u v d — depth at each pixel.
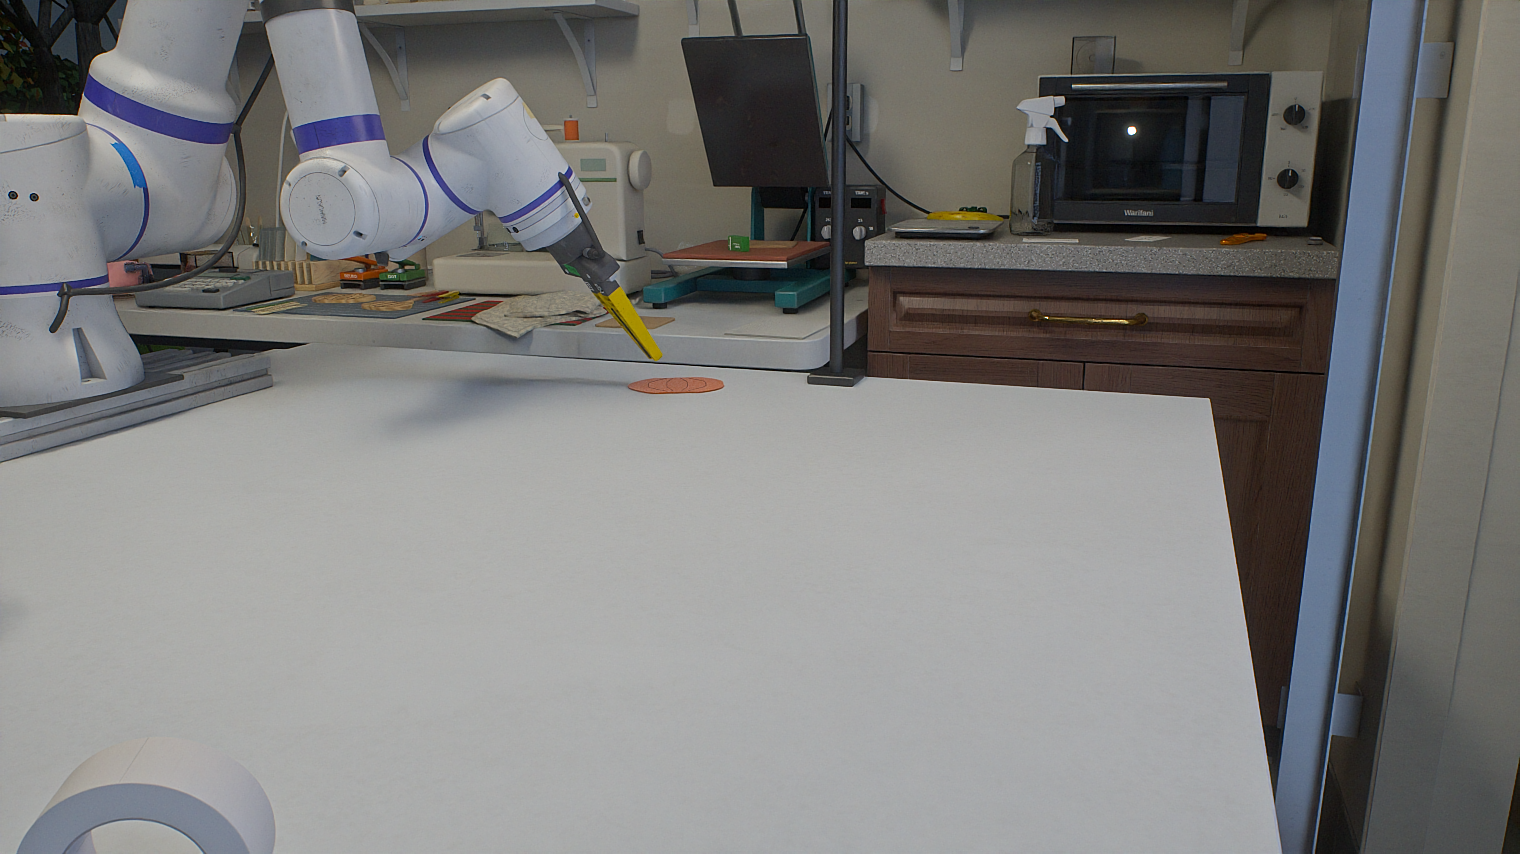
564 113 2.526
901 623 0.719
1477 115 1.181
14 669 0.661
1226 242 1.695
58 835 0.393
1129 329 1.753
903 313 1.850
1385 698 1.357
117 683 0.643
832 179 1.376
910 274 1.827
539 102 2.537
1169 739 0.577
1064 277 1.756
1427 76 1.260
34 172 1.114
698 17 2.380
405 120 2.649
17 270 1.120
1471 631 1.310
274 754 0.568
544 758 0.564
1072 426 1.209
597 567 0.817
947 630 0.708
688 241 2.512
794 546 0.857
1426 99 1.357
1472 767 1.346
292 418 1.267
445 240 2.694
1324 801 1.626
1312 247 1.660
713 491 0.993
